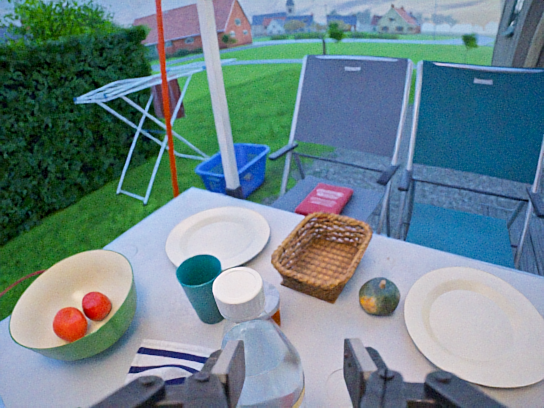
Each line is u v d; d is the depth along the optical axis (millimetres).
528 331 398
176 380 421
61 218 2331
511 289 469
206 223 779
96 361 450
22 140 2076
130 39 2640
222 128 891
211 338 491
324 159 1329
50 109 2204
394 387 83
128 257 696
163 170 2938
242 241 709
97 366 441
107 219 2240
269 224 764
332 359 437
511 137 919
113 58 2514
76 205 2507
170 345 479
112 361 451
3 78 1833
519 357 368
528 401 333
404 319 482
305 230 654
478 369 363
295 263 617
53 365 441
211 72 806
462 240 1025
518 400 335
